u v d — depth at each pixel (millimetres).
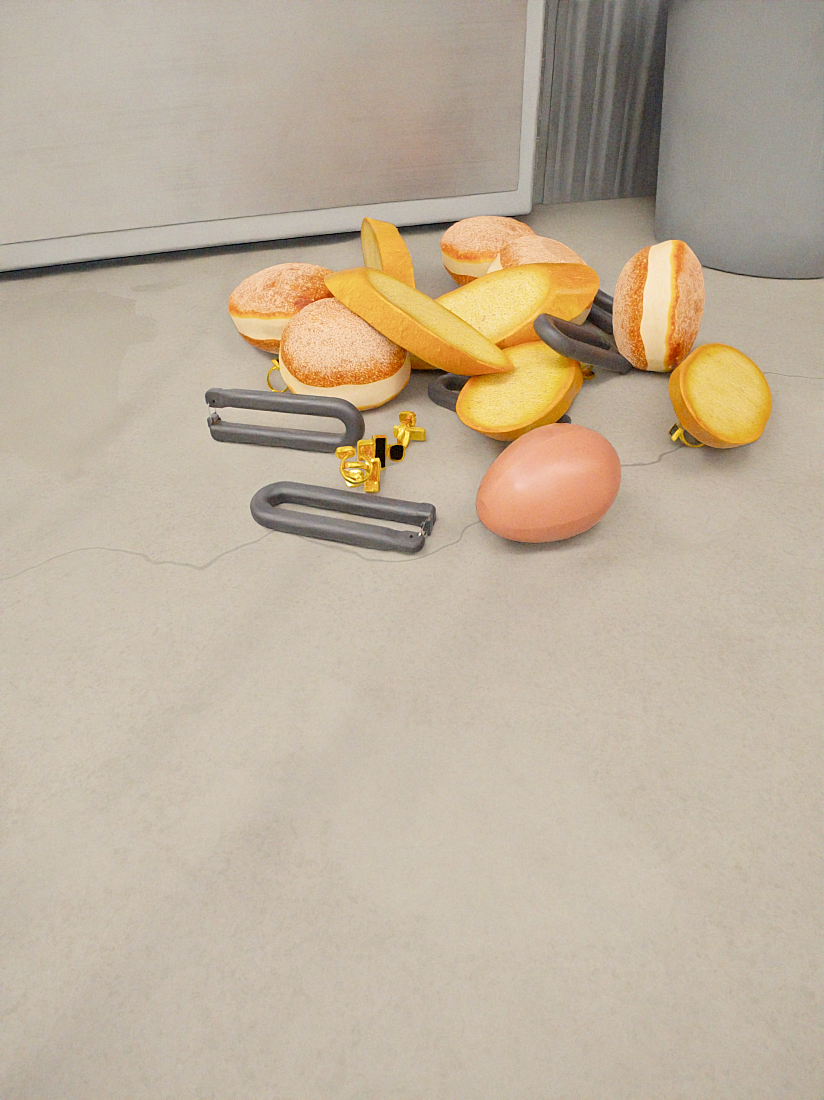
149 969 220
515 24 633
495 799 261
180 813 260
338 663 312
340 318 452
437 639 321
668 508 387
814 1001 206
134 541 381
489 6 619
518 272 488
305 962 220
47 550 378
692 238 652
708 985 211
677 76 595
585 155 796
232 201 684
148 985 216
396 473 420
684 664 305
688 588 340
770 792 258
